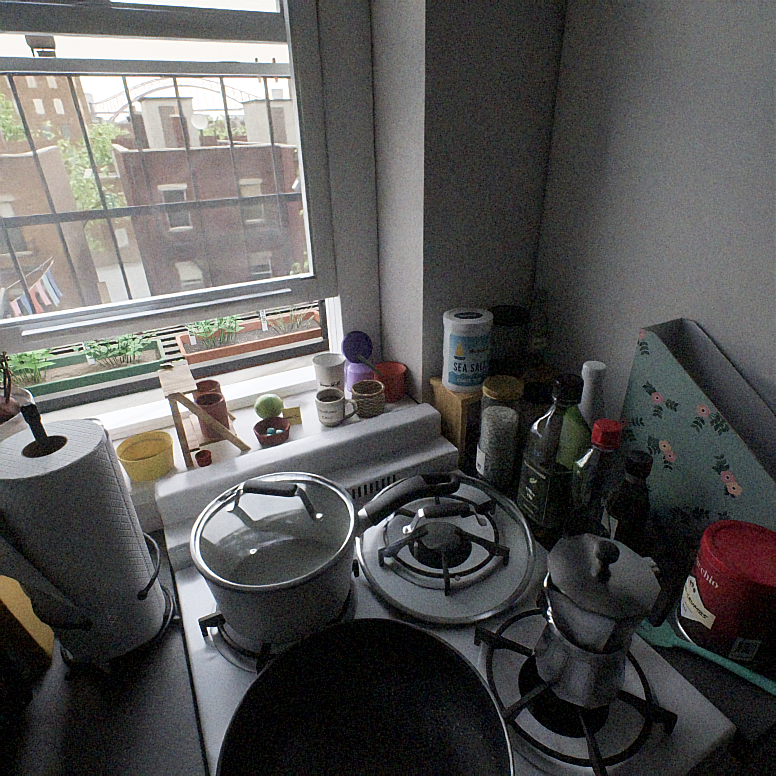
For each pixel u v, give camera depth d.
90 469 0.510
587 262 0.867
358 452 0.873
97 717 0.561
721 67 0.616
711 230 0.672
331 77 0.829
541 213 0.937
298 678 0.535
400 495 0.642
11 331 0.774
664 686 0.562
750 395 0.670
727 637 0.580
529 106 0.832
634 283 0.795
